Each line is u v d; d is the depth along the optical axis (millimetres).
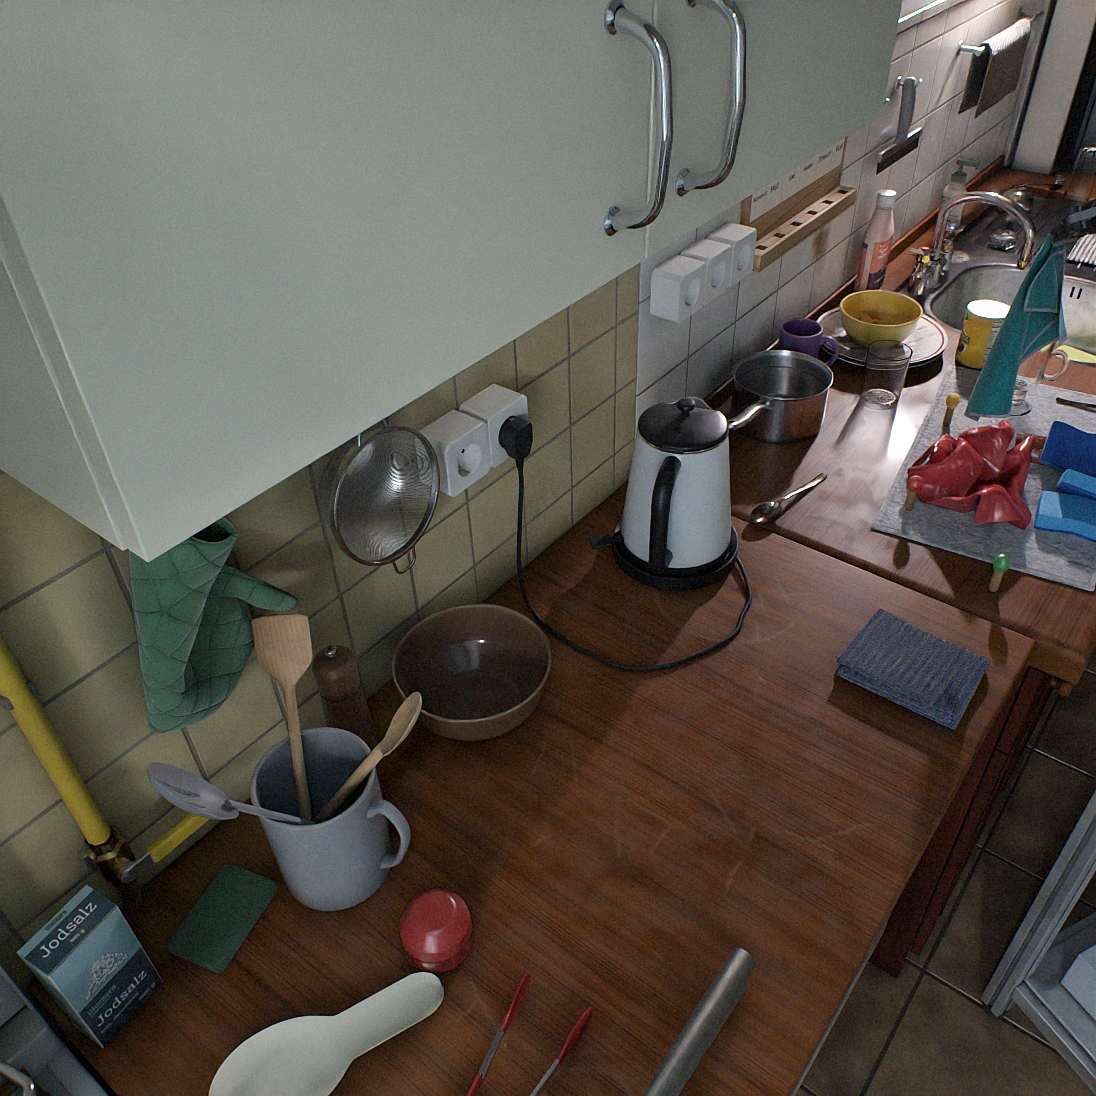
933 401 1675
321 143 455
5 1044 881
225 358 459
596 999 896
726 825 1036
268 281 461
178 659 819
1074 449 1474
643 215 646
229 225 433
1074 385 1708
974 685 1158
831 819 1038
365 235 499
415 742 1137
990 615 1271
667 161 617
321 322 497
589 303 1255
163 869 1020
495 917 963
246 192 433
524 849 1021
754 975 909
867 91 934
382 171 491
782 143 833
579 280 668
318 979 920
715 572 1320
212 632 905
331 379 518
